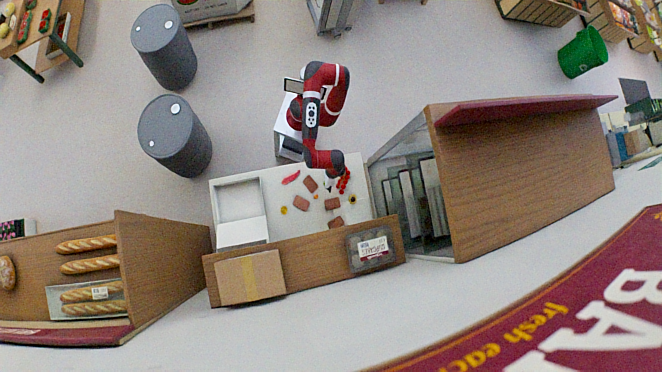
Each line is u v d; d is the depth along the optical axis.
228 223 1.703
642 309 0.267
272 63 2.966
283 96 2.926
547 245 0.915
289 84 1.664
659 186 0.891
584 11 3.271
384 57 3.203
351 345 0.634
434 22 3.436
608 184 1.373
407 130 1.413
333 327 0.787
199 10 2.626
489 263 0.985
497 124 1.243
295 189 1.894
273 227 1.832
